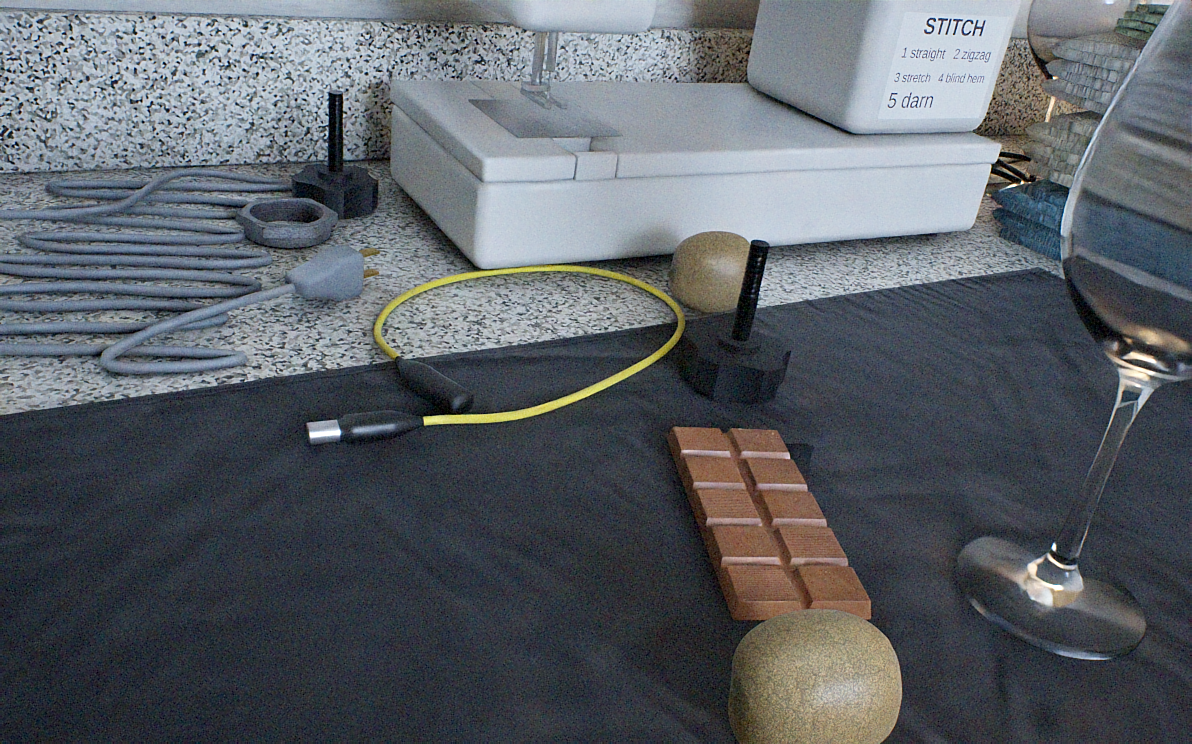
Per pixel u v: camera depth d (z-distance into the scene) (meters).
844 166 0.672
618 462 0.438
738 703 0.289
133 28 0.640
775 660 0.282
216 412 0.434
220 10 0.680
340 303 0.542
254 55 0.683
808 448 0.451
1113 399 0.552
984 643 0.363
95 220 0.591
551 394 0.482
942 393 0.534
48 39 0.621
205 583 0.342
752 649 0.288
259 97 0.698
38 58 0.623
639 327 0.559
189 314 0.484
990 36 0.695
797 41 0.719
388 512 0.388
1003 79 1.051
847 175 0.677
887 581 0.388
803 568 0.376
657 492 0.421
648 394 0.494
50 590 0.330
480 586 0.357
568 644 0.337
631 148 0.602
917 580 0.391
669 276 0.580
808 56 0.711
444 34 0.740
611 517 0.402
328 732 0.294
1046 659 0.360
